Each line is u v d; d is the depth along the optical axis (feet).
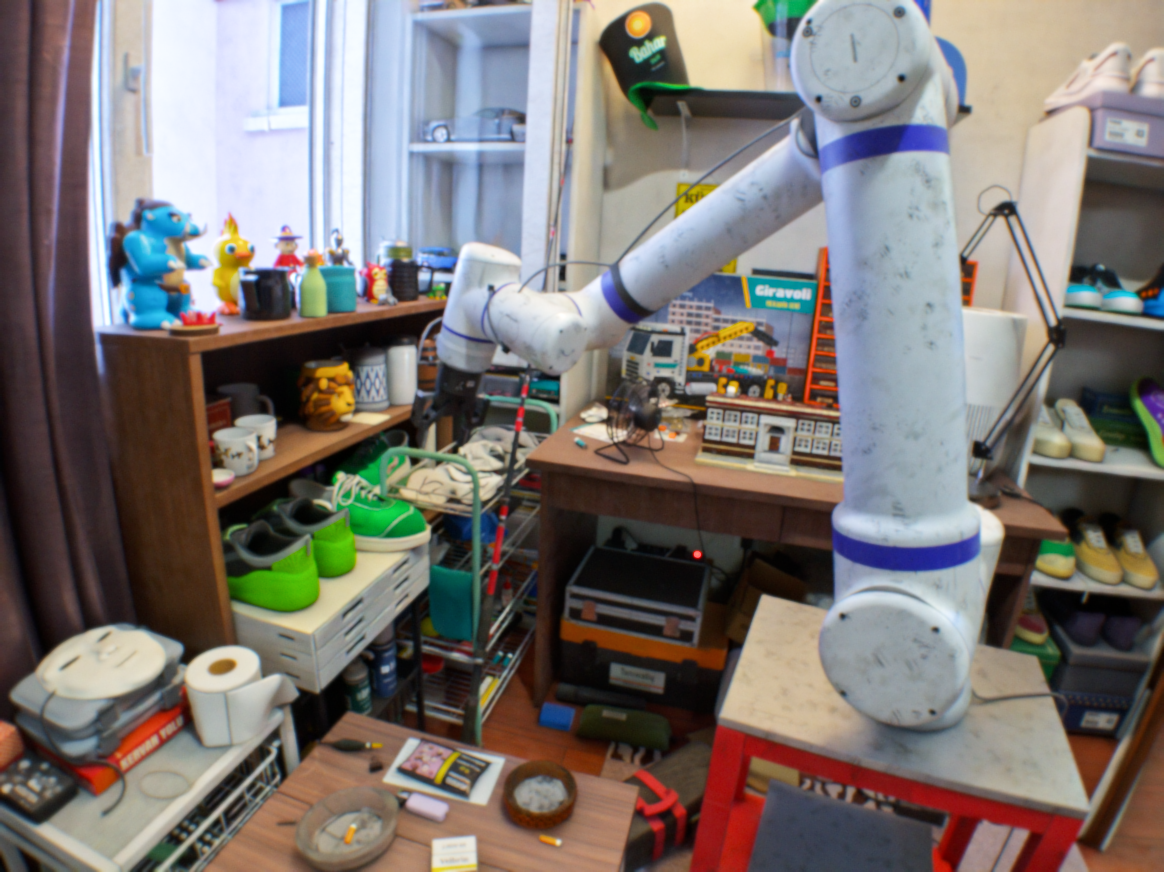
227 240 3.381
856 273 1.942
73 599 2.579
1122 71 3.830
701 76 5.586
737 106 5.126
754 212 2.642
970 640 1.931
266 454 3.398
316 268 3.465
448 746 3.139
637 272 3.043
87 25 2.445
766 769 4.692
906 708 1.970
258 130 9.496
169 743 2.531
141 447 2.849
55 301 2.617
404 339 4.616
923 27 1.637
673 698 5.406
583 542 6.256
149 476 2.881
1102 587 4.673
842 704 2.694
